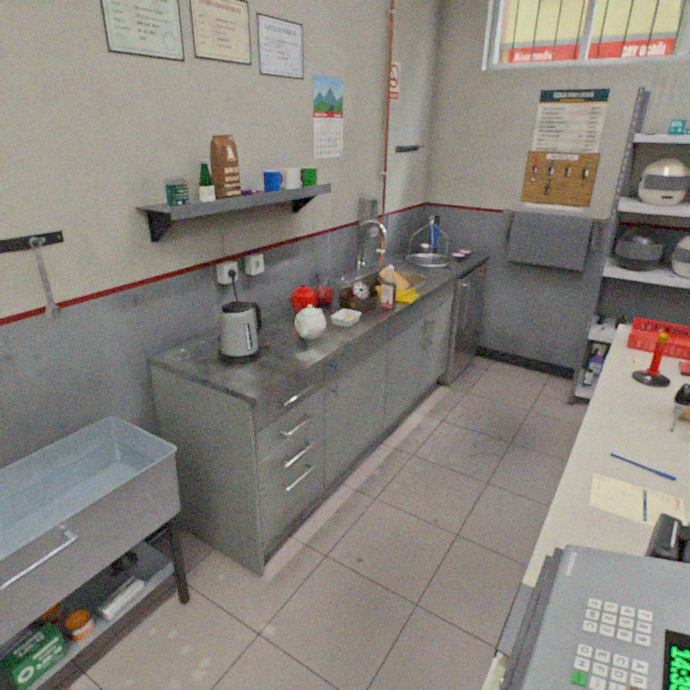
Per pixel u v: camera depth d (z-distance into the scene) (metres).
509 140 3.506
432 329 3.083
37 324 1.646
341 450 2.494
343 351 2.278
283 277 2.684
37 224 1.575
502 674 0.861
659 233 3.017
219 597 2.038
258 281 2.521
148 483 1.671
